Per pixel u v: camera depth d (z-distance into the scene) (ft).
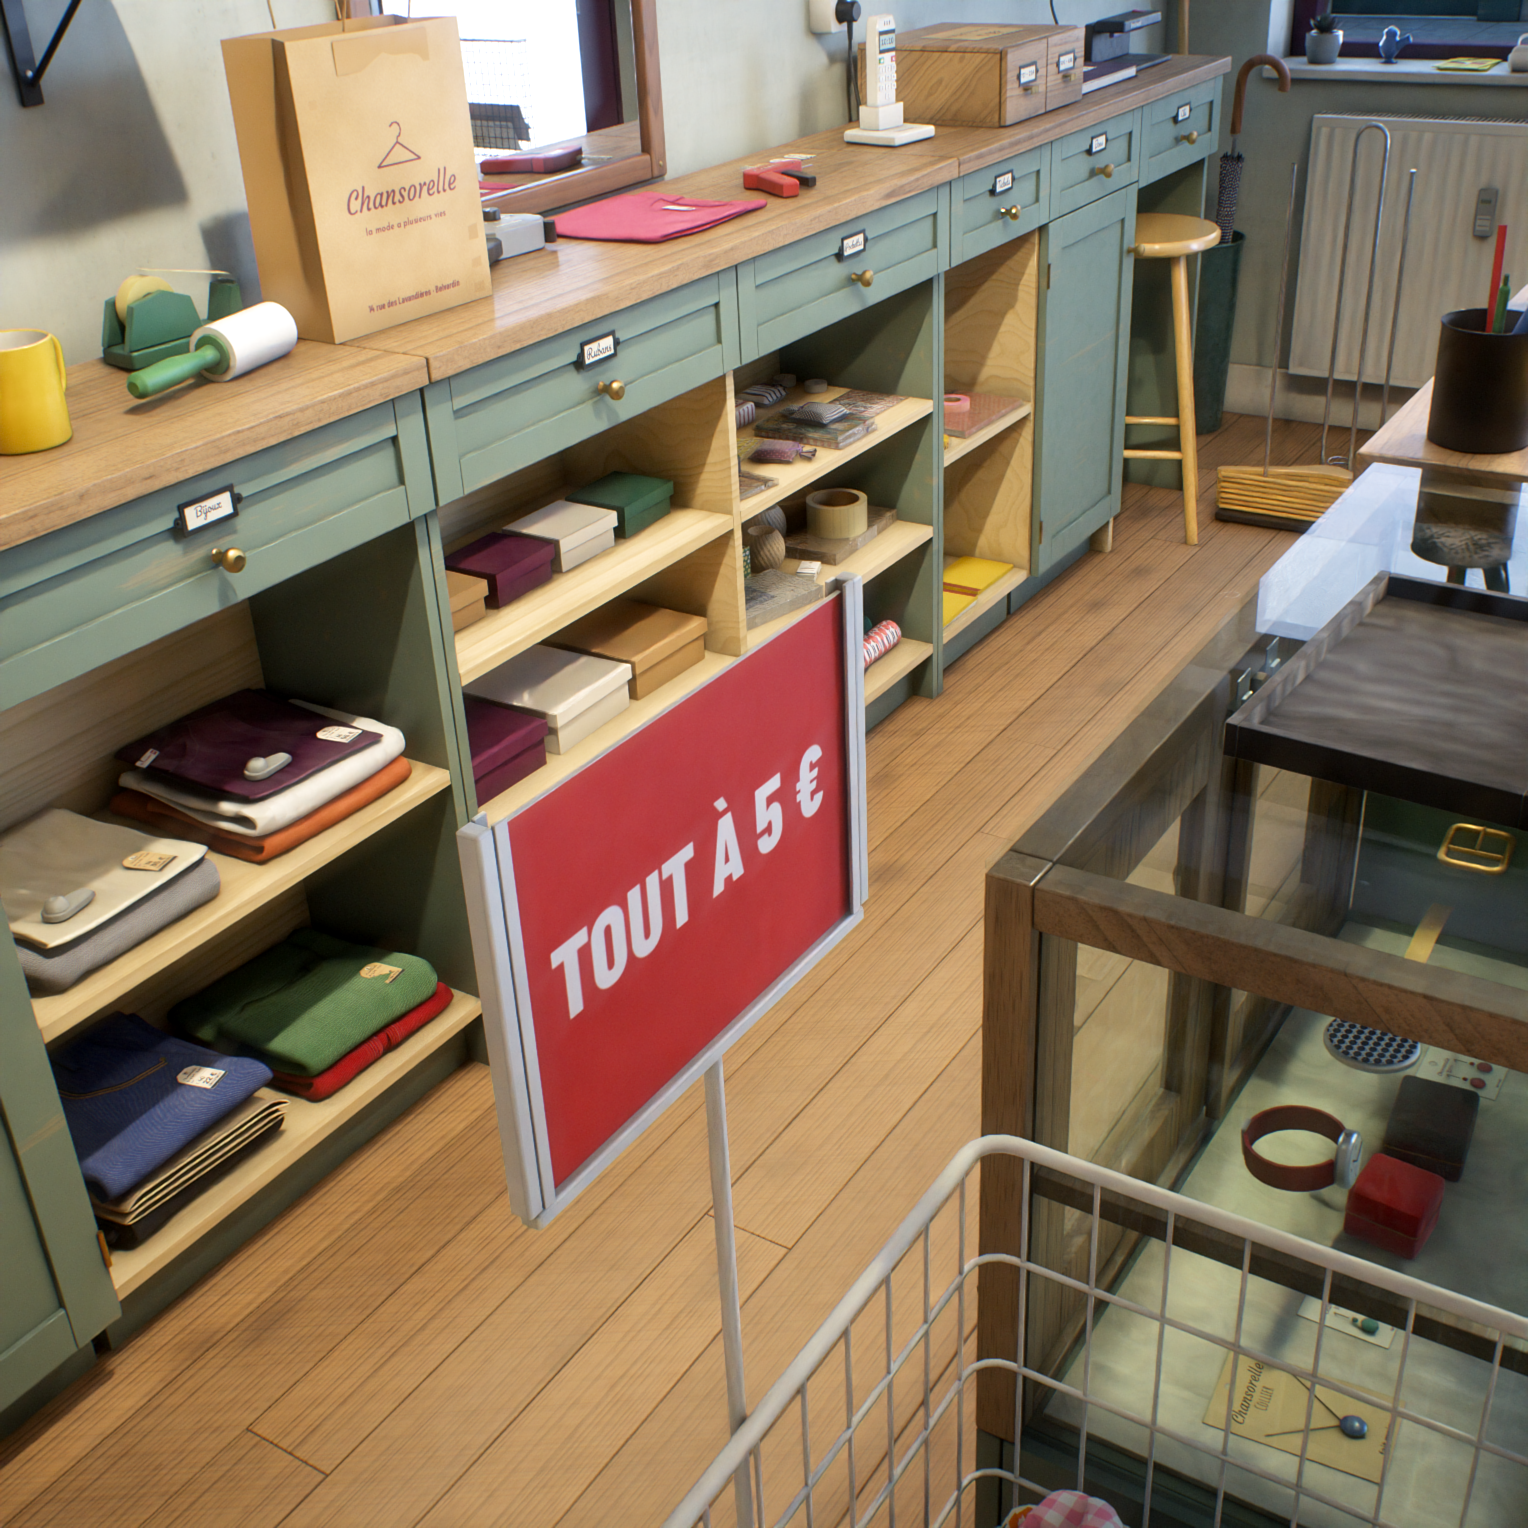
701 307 7.435
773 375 9.945
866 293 8.561
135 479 5.160
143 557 5.335
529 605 7.301
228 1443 5.822
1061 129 9.865
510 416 6.602
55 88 6.022
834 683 2.332
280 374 5.945
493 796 7.346
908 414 9.343
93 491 5.048
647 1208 6.710
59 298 6.214
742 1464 2.624
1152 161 11.199
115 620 5.273
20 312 6.099
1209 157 14.134
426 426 6.218
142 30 6.255
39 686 5.101
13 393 5.193
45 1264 5.627
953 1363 5.984
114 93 6.217
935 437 9.660
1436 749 3.269
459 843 1.768
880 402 9.528
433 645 6.589
